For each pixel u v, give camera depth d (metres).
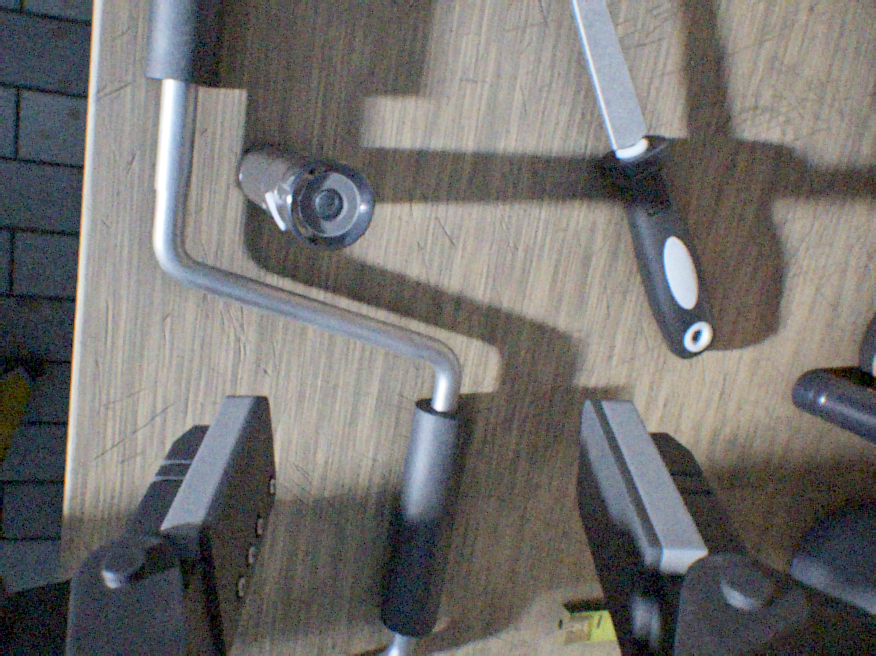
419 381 0.348
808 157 0.376
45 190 1.073
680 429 0.397
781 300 0.394
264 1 0.289
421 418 0.332
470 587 0.386
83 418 0.311
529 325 0.357
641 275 0.357
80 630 0.078
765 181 0.372
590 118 0.338
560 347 0.364
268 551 0.349
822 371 0.407
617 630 0.101
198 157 0.297
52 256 1.097
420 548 0.340
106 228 0.295
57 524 1.199
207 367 0.319
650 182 0.332
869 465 0.442
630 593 0.095
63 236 1.096
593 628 0.407
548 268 0.352
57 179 1.073
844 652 0.077
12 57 1.021
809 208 0.384
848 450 0.435
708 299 0.361
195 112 0.277
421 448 0.332
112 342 0.306
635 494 0.096
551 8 0.321
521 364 0.361
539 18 0.320
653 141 0.330
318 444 0.342
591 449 0.116
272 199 0.217
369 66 0.306
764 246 0.382
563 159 0.340
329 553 0.358
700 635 0.074
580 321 0.364
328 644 0.371
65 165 1.077
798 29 0.356
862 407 0.371
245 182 0.274
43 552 1.204
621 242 0.359
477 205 0.334
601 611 0.403
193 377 0.319
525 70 0.325
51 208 1.081
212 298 0.313
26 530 1.188
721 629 0.074
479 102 0.323
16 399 0.976
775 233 0.382
